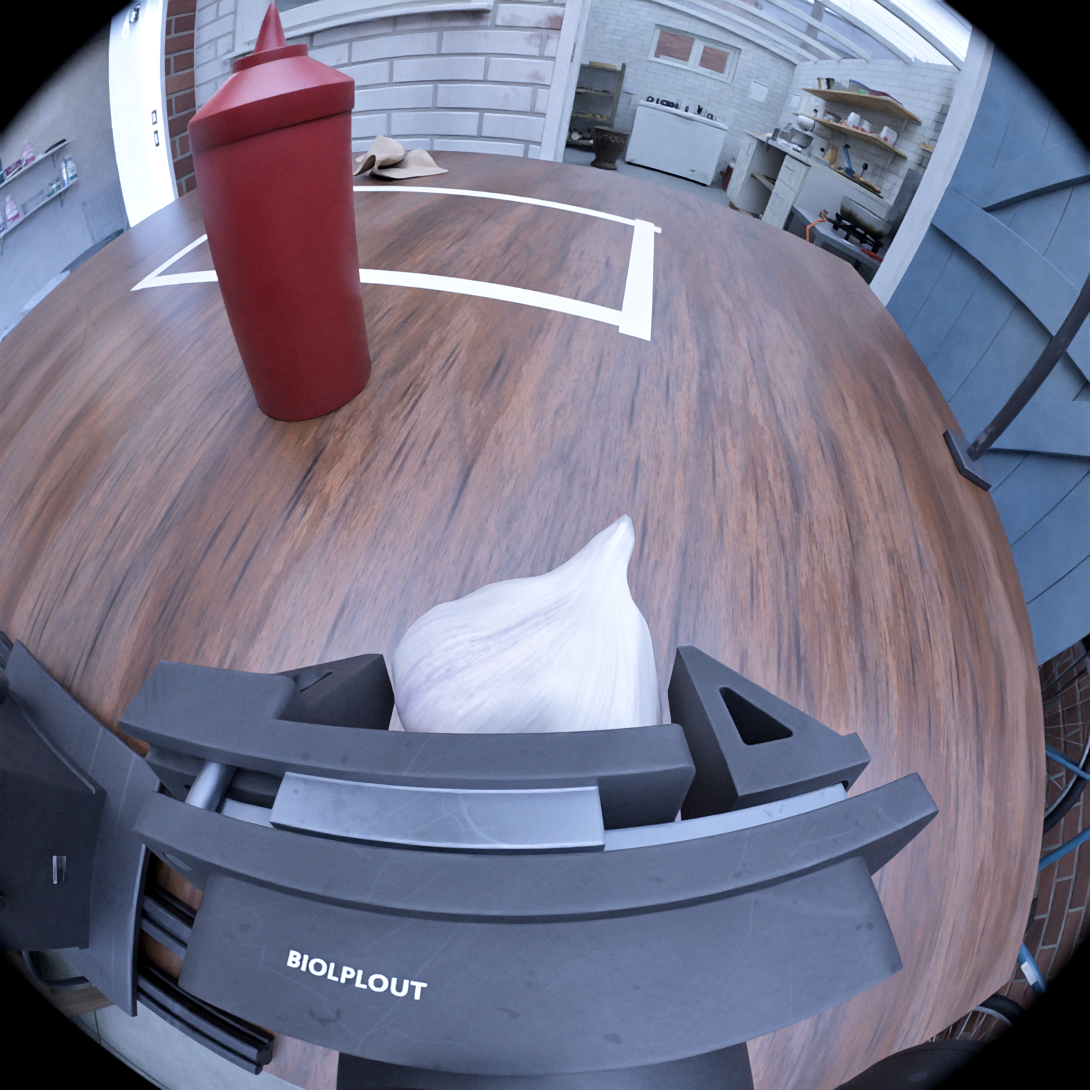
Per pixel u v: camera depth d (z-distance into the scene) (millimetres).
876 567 239
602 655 89
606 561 105
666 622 203
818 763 70
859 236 1573
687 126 3196
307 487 216
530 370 283
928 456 323
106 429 220
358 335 227
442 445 240
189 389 246
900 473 296
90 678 141
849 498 267
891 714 188
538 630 91
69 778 85
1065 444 348
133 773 108
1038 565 429
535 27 477
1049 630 387
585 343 308
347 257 184
